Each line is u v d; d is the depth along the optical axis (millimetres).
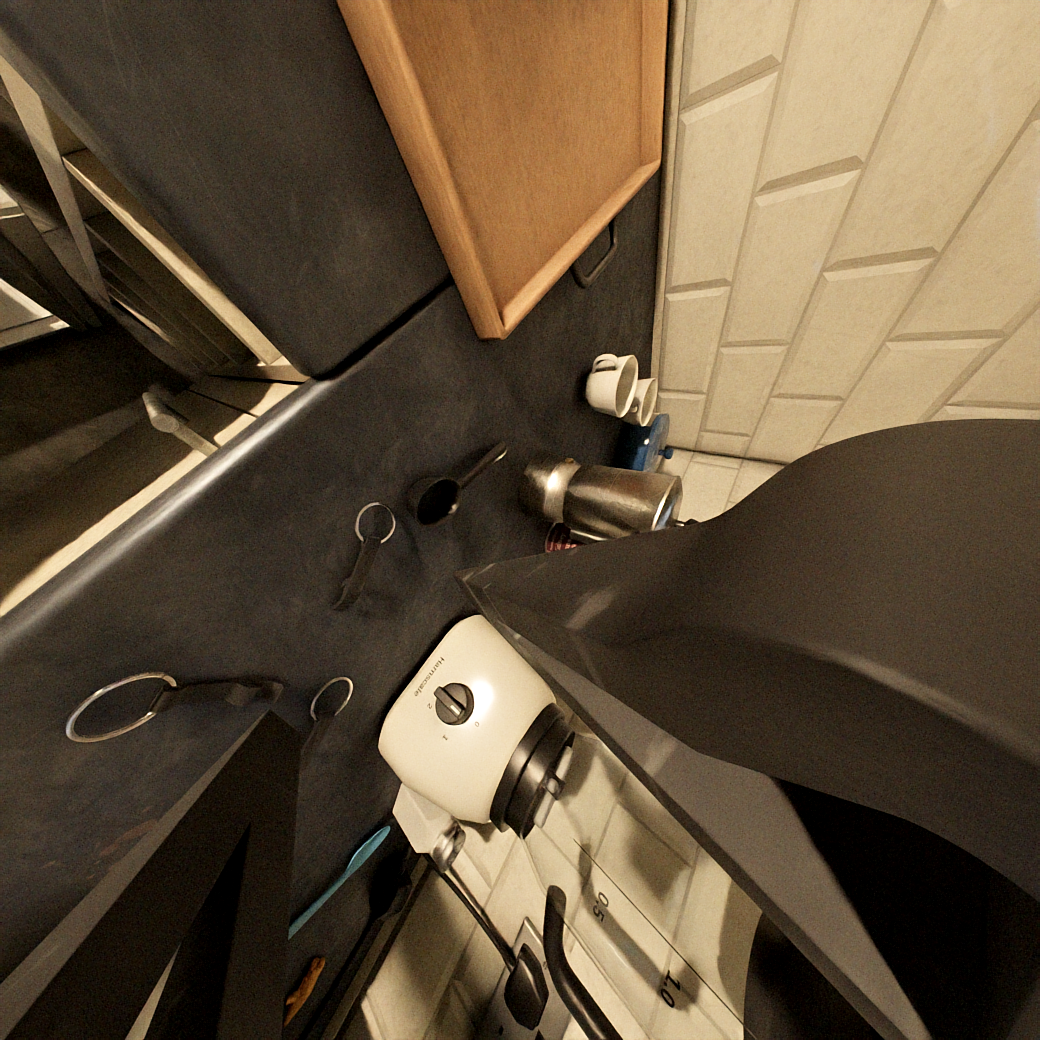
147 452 350
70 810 149
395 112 157
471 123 192
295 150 141
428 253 204
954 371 419
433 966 415
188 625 163
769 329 496
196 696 173
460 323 240
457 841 336
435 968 413
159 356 670
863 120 319
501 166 218
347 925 379
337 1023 415
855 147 333
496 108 202
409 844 432
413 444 240
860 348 454
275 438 168
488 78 192
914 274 376
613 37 266
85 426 623
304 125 141
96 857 162
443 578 320
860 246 382
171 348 680
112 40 100
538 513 382
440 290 222
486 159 208
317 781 268
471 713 283
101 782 155
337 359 180
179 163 117
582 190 295
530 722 286
